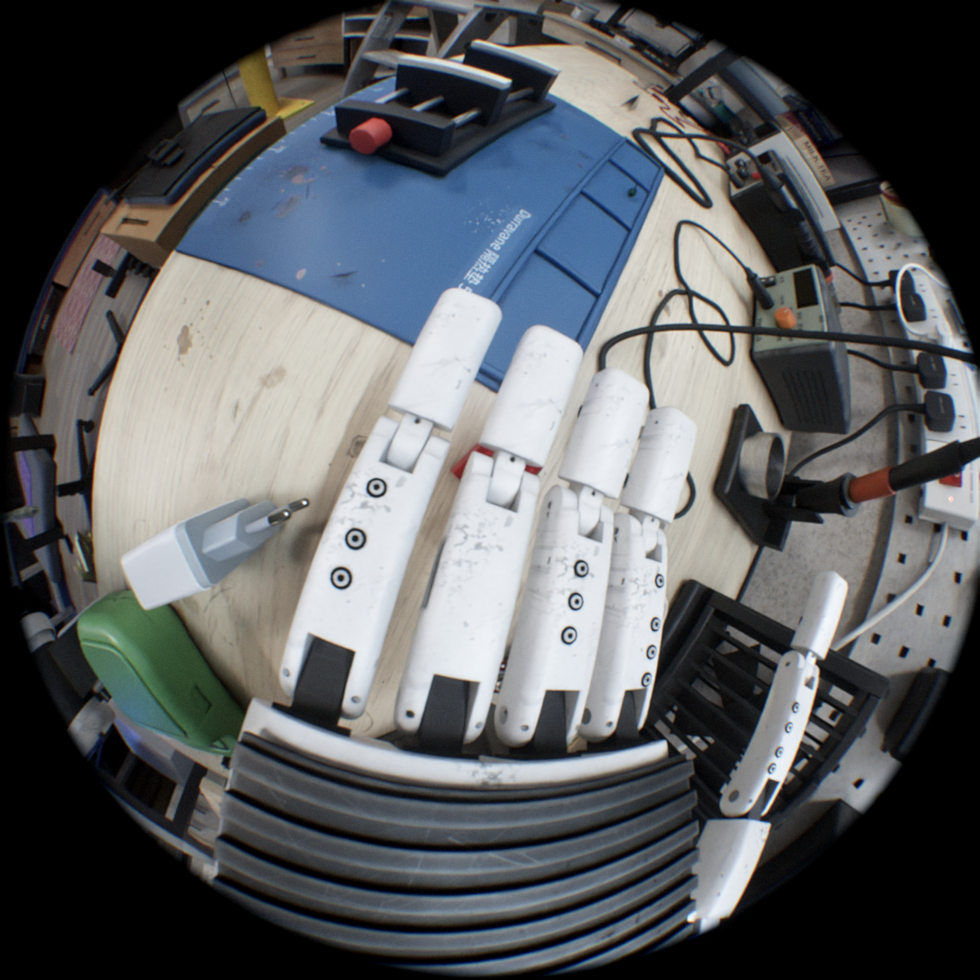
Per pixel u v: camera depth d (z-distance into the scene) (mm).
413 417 51
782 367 154
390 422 51
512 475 55
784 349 139
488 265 107
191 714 54
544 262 114
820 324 100
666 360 147
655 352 144
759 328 79
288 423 97
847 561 131
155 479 75
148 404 67
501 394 54
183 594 52
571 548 52
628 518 63
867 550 111
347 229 85
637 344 139
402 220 91
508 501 55
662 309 138
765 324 156
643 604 53
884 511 99
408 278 99
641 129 105
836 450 174
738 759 74
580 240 117
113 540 61
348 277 91
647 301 138
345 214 82
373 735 130
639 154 116
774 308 146
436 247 99
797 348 127
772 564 222
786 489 177
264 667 104
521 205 104
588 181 108
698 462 168
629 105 102
